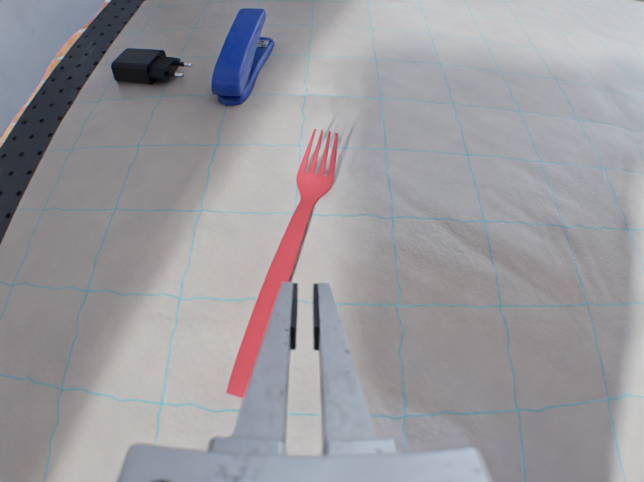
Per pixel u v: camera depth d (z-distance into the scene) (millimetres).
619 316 271
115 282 276
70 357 244
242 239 300
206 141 354
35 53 400
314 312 156
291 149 351
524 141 369
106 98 392
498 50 465
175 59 397
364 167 342
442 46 458
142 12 504
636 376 245
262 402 109
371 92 398
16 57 363
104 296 269
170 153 346
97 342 251
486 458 220
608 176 350
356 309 272
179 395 236
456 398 241
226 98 379
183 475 66
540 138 373
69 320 257
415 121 375
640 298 280
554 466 215
